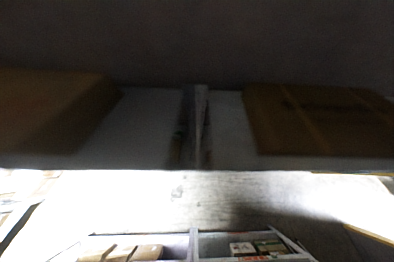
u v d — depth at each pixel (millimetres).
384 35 311
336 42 328
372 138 275
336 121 305
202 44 333
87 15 270
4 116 230
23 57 371
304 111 324
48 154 238
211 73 433
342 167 323
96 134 327
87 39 320
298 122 294
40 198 1689
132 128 347
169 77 452
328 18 276
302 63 393
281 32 304
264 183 2001
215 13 267
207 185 1929
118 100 420
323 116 315
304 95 377
